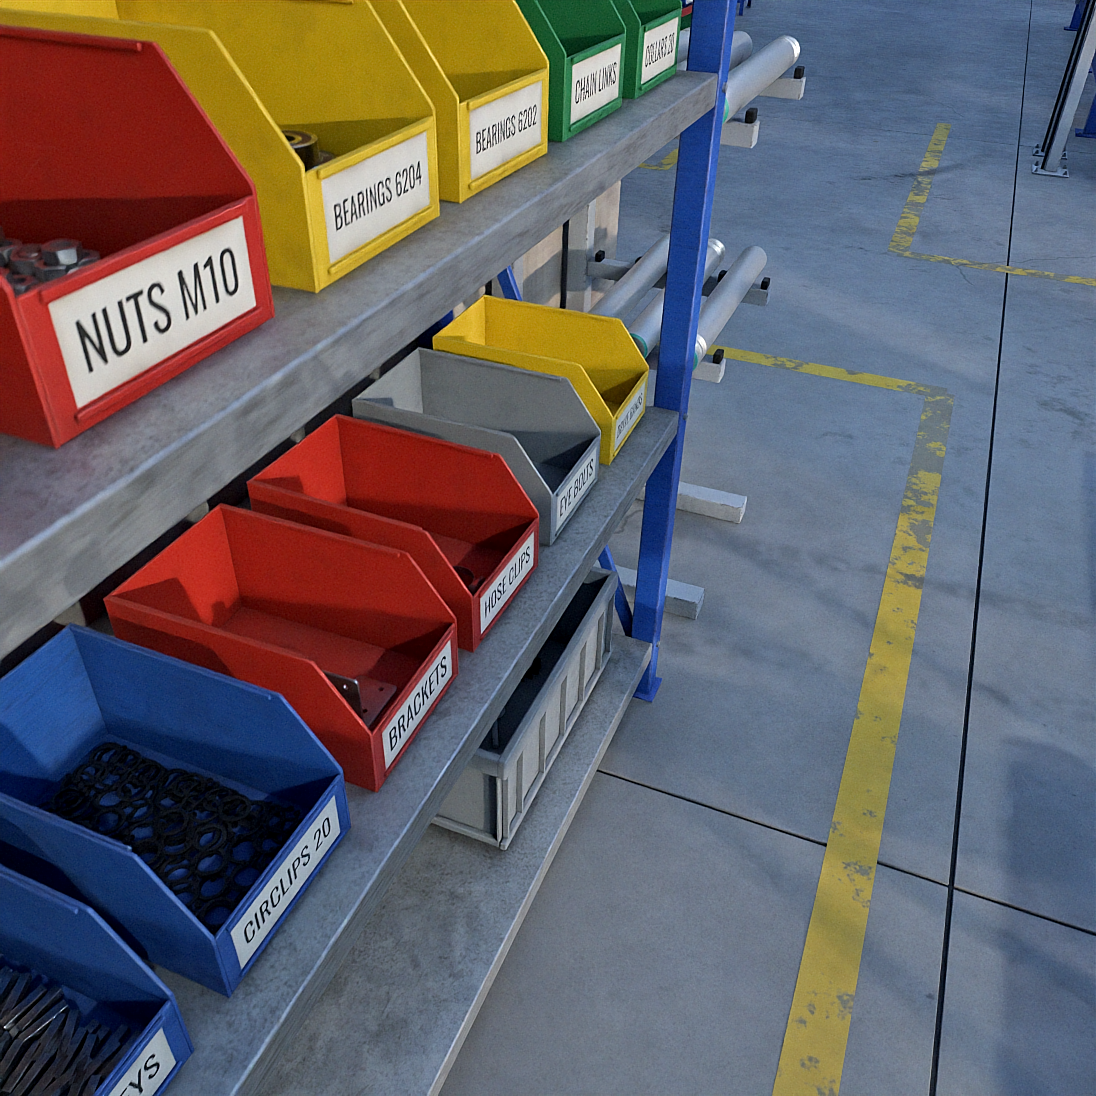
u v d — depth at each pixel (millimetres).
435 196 637
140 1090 567
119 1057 590
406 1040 1037
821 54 6627
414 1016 1058
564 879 1341
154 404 429
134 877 595
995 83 5959
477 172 682
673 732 1566
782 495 2143
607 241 2124
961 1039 1175
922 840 1408
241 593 943
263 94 645
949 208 3875
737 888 1336
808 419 2428
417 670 806
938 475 2226
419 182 612
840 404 2497
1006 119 5174
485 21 744
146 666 736
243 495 1126
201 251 445
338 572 875
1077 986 1233
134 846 715
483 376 1148
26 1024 605
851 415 2450
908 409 2484
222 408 427
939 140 4765
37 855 635
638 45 923
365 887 711
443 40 765
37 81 482
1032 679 1687
